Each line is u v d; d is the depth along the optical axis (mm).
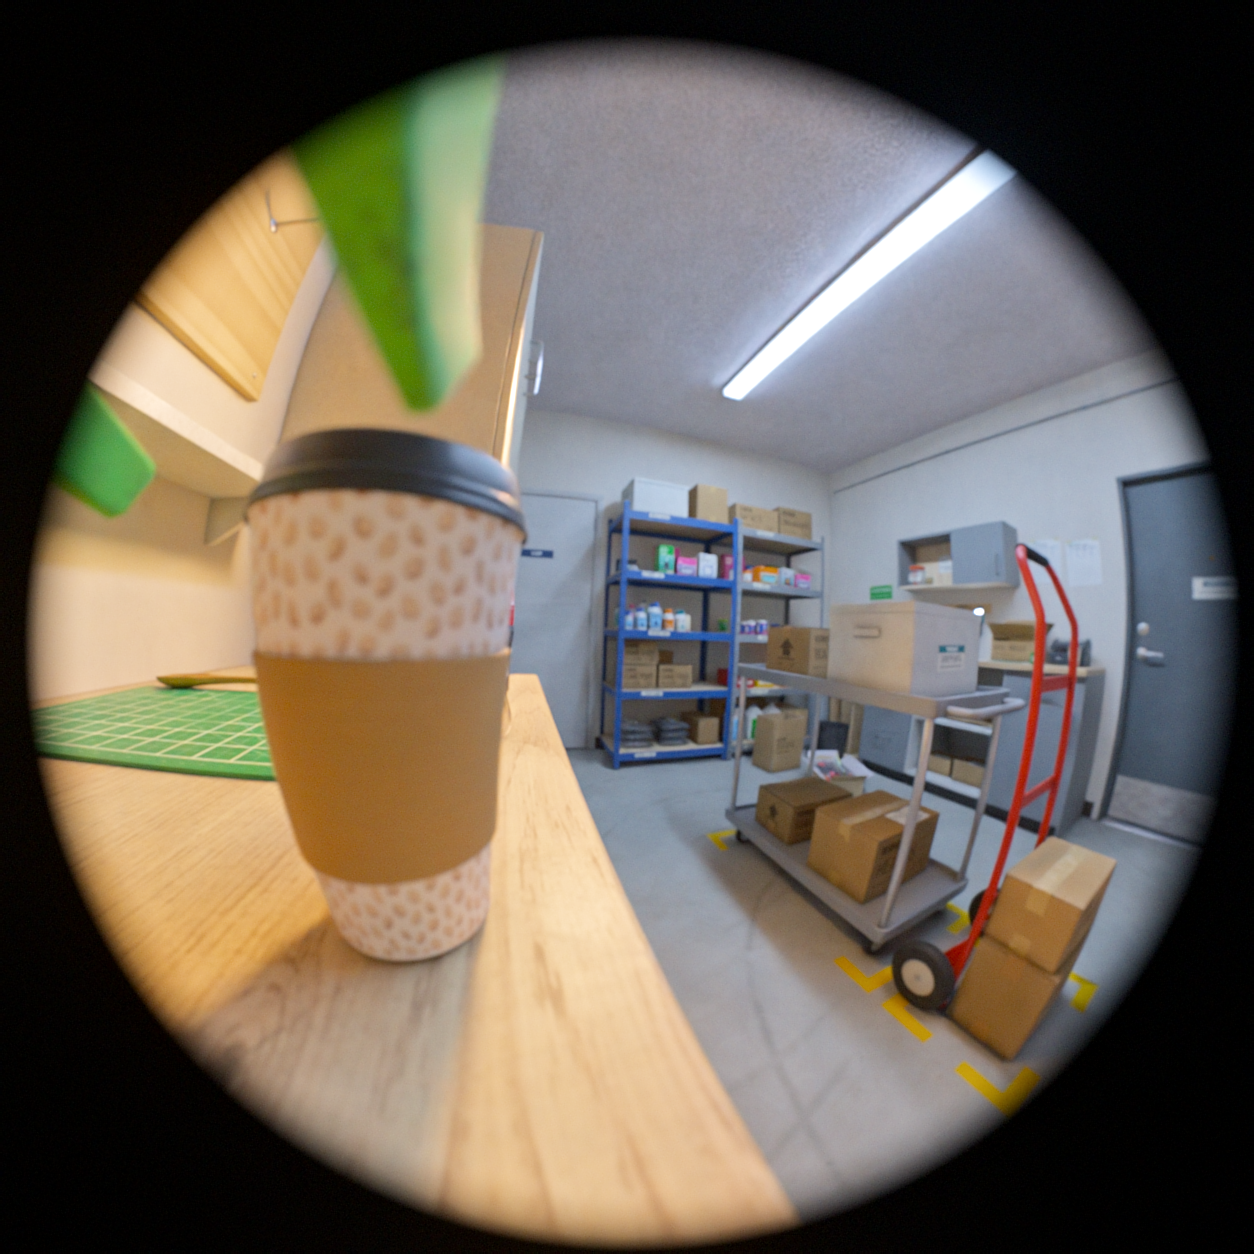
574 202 1026
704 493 2766
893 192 768
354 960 60
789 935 1024
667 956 963
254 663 53
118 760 97
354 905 58
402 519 54
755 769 2673
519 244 564
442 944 67
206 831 84
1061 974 398
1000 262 869
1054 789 689
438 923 66
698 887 1323
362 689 53
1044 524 1684
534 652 2920
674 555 2997
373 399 520
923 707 802
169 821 80
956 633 953
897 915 879
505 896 95
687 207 1041
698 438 3234
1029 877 548
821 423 2707
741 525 2822
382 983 56
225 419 335
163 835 72
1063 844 622
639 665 2731
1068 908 429
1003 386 1644
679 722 2889
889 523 2980
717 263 1338
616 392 2567
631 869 1442
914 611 880
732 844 1646
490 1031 51
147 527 244
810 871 1180
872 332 1596
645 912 1174
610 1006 61
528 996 61
